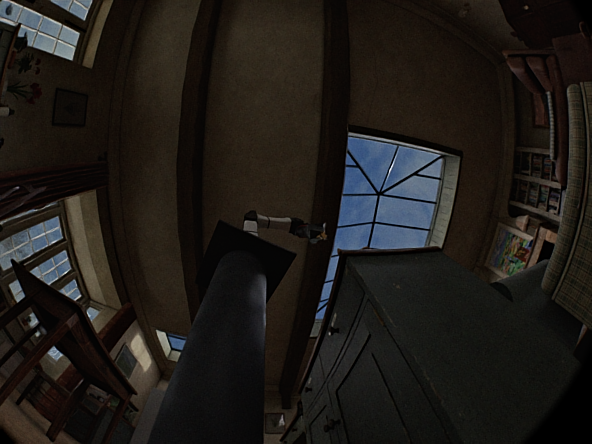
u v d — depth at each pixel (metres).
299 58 2.140
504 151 2.257
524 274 0.334
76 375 0.953
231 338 0.256
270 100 2.247
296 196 2.472
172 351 3.411
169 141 2.325
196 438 0.094
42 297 0.464
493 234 2.500
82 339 0.485
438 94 2.184
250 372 0.212
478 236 2.667
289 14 2.004
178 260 2.644
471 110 2.204
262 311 0.368
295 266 2.662
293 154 2.374
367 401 0.266
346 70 1.967
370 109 2.262
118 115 2.201
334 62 1.954
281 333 2.932
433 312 0.298
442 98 2.194
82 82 1.463
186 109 2.047
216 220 2.526
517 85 1.758
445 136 2.310
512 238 1.961
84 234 2.156
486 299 0.279
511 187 2.158
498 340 0.152
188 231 2.305
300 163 2.395
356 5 1.942
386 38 2.044
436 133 2.305
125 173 2.394
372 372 0.300
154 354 3.041
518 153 1.985
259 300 0.387
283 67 2.165
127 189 2.438
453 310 0.286
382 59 2.117
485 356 0.139
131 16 1.813
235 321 0.294
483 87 2.095
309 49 2.114
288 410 2.704
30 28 0.545
